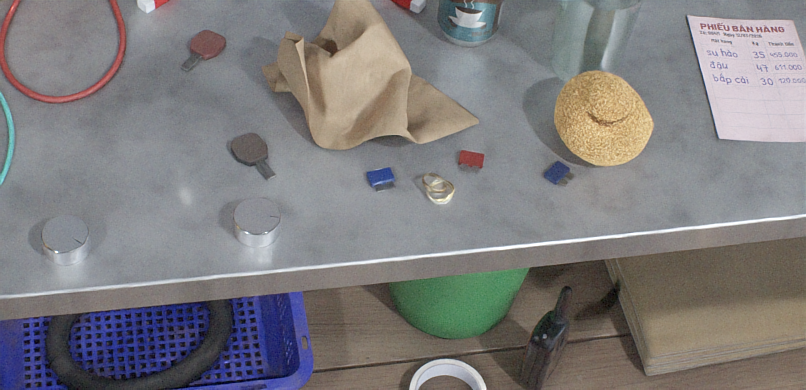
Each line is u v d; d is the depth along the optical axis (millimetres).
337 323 1713
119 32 1119
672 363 1690
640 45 1167
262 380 1558
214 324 1651
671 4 1205
